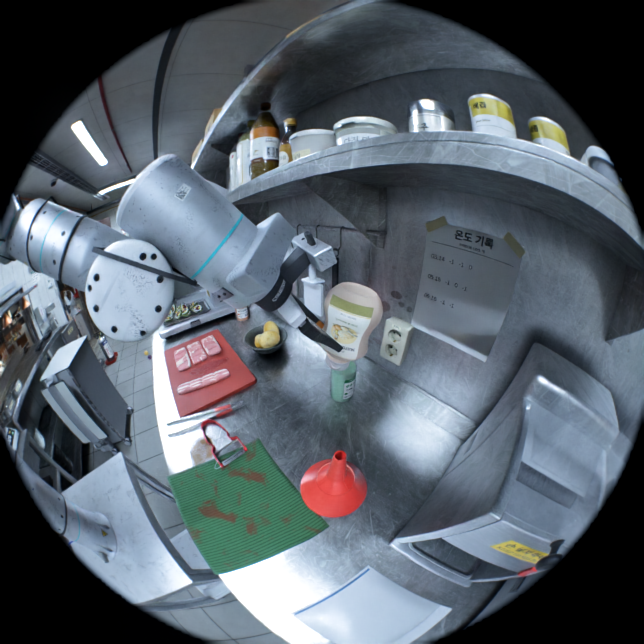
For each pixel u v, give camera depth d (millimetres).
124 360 1941
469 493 150
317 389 650
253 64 459
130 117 449
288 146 381
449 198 305
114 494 211
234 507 312
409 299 478
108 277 111
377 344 616
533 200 137
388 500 335
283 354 808
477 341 361
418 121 160
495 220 252
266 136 398
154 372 677
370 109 305
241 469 401
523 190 125
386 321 515
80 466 510
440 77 135
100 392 899
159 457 1024
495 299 305
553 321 210
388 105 270
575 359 171
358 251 548
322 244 241
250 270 176
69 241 101
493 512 78
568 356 187
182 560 160
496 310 309
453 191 291
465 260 331
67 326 1075
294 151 323
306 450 464
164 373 679
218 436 480
